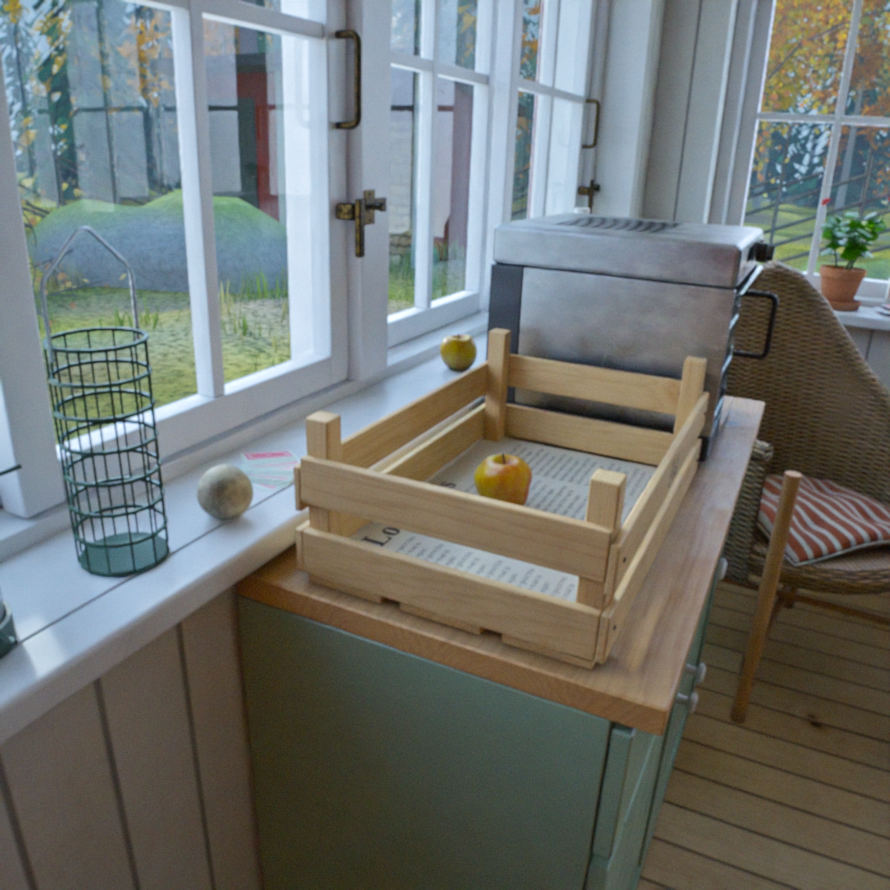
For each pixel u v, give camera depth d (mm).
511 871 704
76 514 657
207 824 795
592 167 1977
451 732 680
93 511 681
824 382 1851
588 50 1834
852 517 1611
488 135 1521
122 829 676
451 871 741
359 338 1111
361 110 966
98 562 652
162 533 716
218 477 722
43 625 571
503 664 628
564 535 581
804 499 1684
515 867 699
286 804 828
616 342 1013
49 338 560
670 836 1339
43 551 675
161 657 683
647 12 1822
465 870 732
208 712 762
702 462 1049
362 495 658
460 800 703
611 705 593
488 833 701
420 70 1255
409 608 681
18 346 641
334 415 680
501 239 1039
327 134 975
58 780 597
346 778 767
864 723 1626
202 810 783
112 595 614
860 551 1568
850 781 1467
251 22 817
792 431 1904
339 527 717
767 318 1812
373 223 1073
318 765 780
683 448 806
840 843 1326
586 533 572
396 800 743
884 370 1980
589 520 579
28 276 636
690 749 1546
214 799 799
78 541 634
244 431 930
